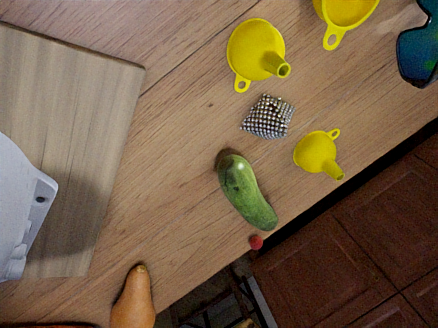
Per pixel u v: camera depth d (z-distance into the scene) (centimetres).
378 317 117.6
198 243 46.6
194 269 50.3
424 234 126.2
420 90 43.8
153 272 47.0
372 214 142.2
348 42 34.8
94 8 24.6
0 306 40.1
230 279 161.8
